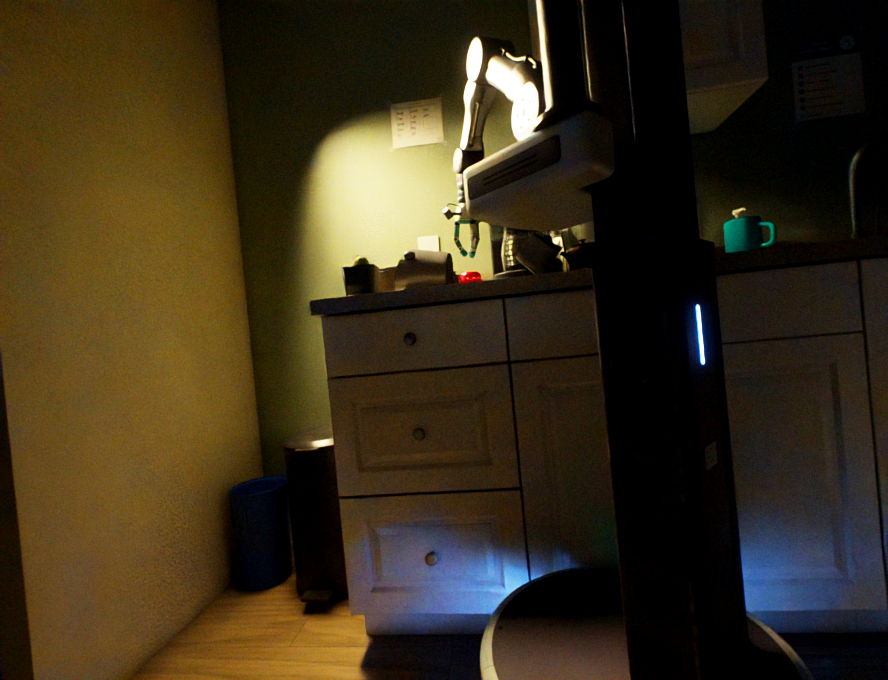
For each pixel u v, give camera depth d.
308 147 1.698
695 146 1.512
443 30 1.620
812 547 0.928
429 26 1.626
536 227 0.816
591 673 0.671
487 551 1.022
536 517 1.004
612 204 0.593
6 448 0.876
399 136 1.648
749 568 0.946
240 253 1.733
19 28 0.969
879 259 0.900
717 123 1.441
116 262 1.161
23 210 0.941
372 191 1.667
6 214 0.907
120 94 1.225
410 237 1.651
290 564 1.513
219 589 1.434
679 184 0.630
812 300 0.918
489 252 1.613
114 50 1.219
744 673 0.635
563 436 0.993
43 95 1.008
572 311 0.984
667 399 0.545
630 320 0.573
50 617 0.918
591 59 0.599
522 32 1.582
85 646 0.985
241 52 1.727
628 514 0.596
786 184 1.476
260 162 1.726
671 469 0.548
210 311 1.520
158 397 1.258
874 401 0.907
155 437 1.234
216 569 1.429
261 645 1.163
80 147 1.088
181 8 1.518
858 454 0.913
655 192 0.570
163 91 1.394
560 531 1.003
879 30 1.430
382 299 1.016
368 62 1.660
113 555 1.073
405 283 1.188
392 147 1.654
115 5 1.237
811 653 0.960
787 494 0.933
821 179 1.462
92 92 1.137
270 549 1.444
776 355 0.930
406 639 1.132
